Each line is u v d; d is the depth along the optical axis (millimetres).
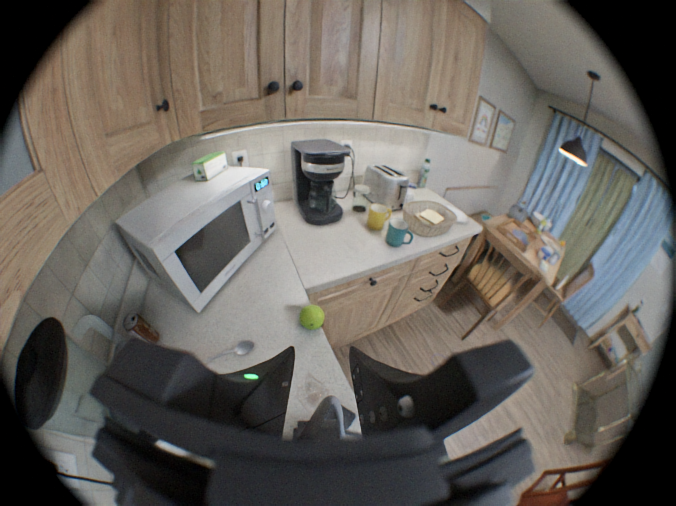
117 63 102
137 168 585
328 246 779
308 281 647
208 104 407
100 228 352
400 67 509
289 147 875
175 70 285
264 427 57
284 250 754
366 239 822
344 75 488
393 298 1072
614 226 692
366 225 899
